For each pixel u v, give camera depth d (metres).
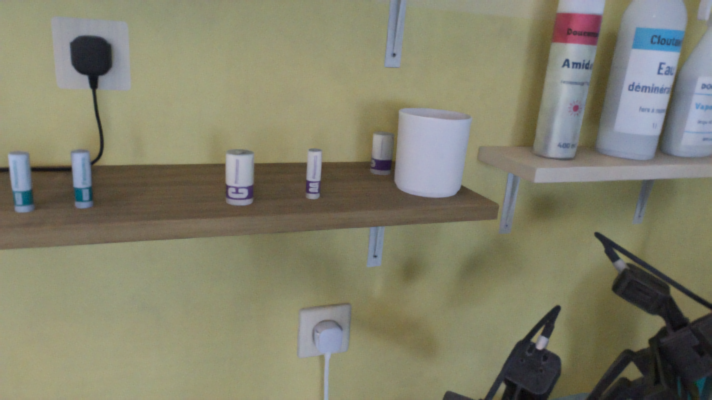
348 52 0.680
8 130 0.574
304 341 0.777
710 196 1.011
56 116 0.586
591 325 1.002
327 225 0.519
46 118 0.583
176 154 0.643
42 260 0.626
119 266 0.660
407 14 0.692
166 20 0.596
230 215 0.487
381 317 0.825
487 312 0.899
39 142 0.588
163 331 0.706
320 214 0.513
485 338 0.916
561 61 0.706
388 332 0.838
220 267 0.707
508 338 0.936
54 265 0.632
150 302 0.687
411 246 0.804
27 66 0.563
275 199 0.542
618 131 0.771
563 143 0.730
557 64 0.710
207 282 0.707
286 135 0.684
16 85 0.564
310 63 0.667
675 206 0.985
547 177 0.688
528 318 0.938
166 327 0.705
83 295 0.655
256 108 0.660
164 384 0.729
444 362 0.899
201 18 0.608
